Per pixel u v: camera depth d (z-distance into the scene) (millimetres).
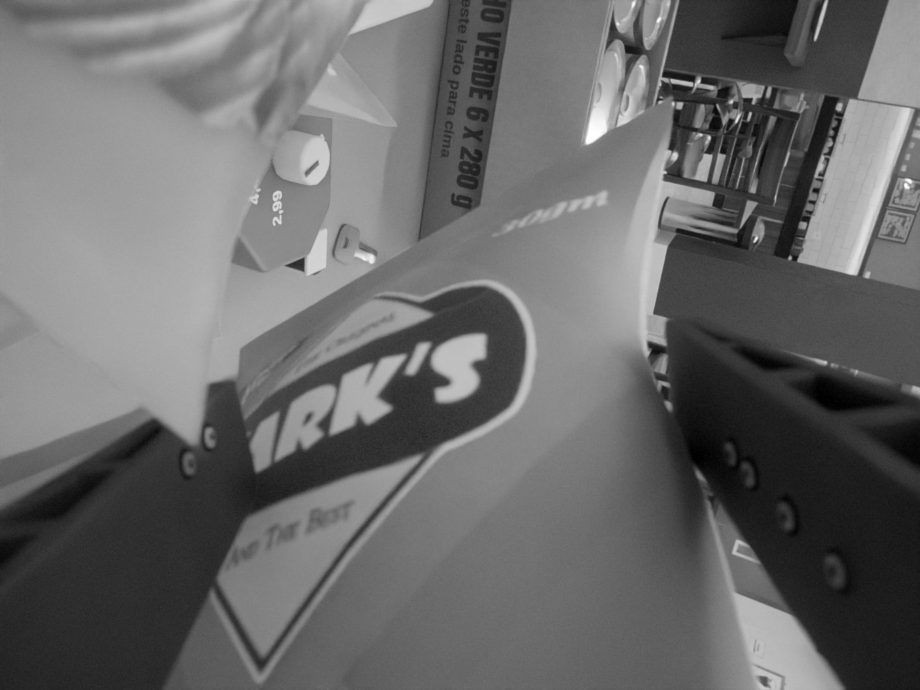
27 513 69
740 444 79
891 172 8275
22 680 54
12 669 53
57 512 73
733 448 81
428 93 502
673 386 105
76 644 61
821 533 62
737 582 7760
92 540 65
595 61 458
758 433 73
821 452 60
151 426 89
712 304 6057
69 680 59
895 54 2193
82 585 63
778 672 6727
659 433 93
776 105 3871
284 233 349
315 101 170
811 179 8044
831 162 8500
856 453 54
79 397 318
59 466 319
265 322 417
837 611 61
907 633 50
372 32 427
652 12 562
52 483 74
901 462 52
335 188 439
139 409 351
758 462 75
